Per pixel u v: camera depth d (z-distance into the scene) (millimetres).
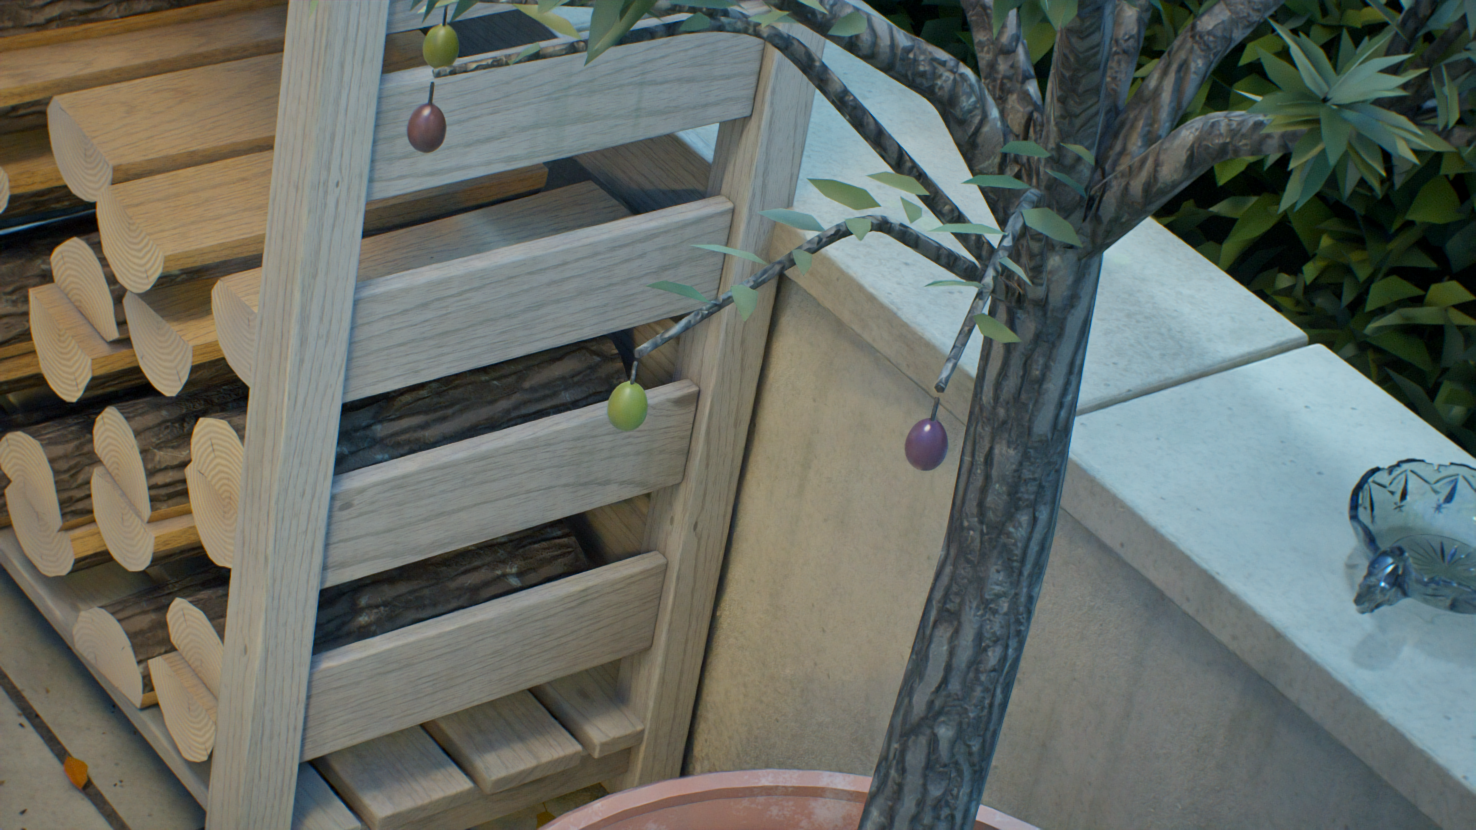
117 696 2634
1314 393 2360
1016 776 2428
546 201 2514
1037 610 2367
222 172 2472
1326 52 2809
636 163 2552
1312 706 2127
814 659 2592
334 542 2377
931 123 2586
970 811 1799
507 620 2532
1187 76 1587
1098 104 1512
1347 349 2699
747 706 2678
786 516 2578
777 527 2591
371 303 2273
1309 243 2705
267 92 2578
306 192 2175
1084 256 1613
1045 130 1554
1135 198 1577
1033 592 1747
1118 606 2298
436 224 2465
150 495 2518
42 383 2727
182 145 2502
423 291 2296
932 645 1759
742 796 2125
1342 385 2374
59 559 2659
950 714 1765
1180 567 2194
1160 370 2354
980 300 1361
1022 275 1361
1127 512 2223
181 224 2415
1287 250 2896
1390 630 2148
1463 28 1385
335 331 2253
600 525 2705
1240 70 2745
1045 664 2374
